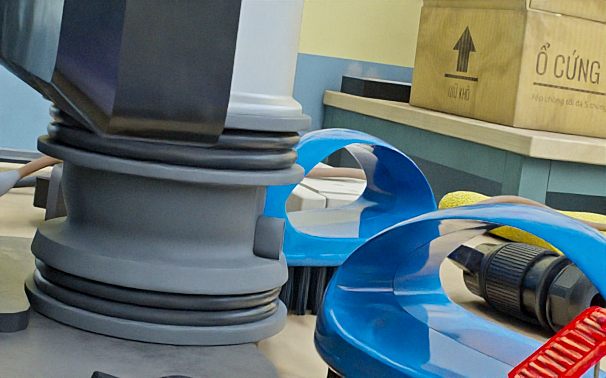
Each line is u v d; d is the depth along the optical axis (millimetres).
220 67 141
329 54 1664
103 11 137
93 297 335
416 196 502
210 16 140
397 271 310
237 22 141
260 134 339
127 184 334
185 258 339
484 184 1789
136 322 331
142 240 338
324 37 1658
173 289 330
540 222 253
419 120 1355
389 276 309
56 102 179
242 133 334
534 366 150
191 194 336
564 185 1155
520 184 1135
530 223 253
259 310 353
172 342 330
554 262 447
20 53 192
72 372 289
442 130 1296
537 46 1219
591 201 1870
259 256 366
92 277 331
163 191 334
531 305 454
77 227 350
